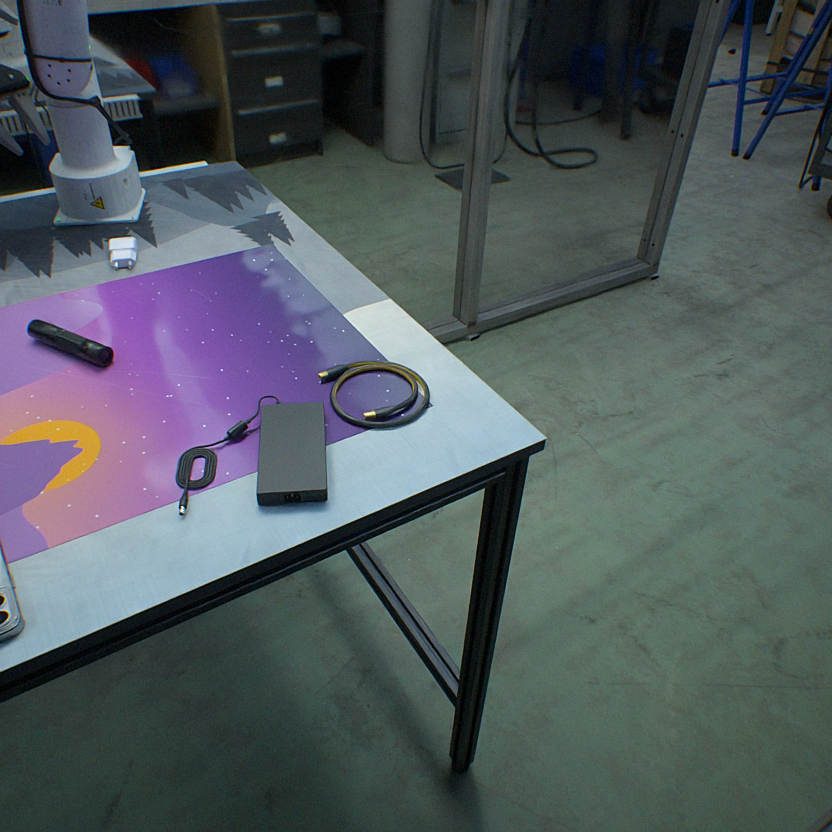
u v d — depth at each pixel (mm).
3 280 1027
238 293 1018
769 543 1735
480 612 992
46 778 1269
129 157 1195
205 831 1211
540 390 2171
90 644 604
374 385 864
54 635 594
